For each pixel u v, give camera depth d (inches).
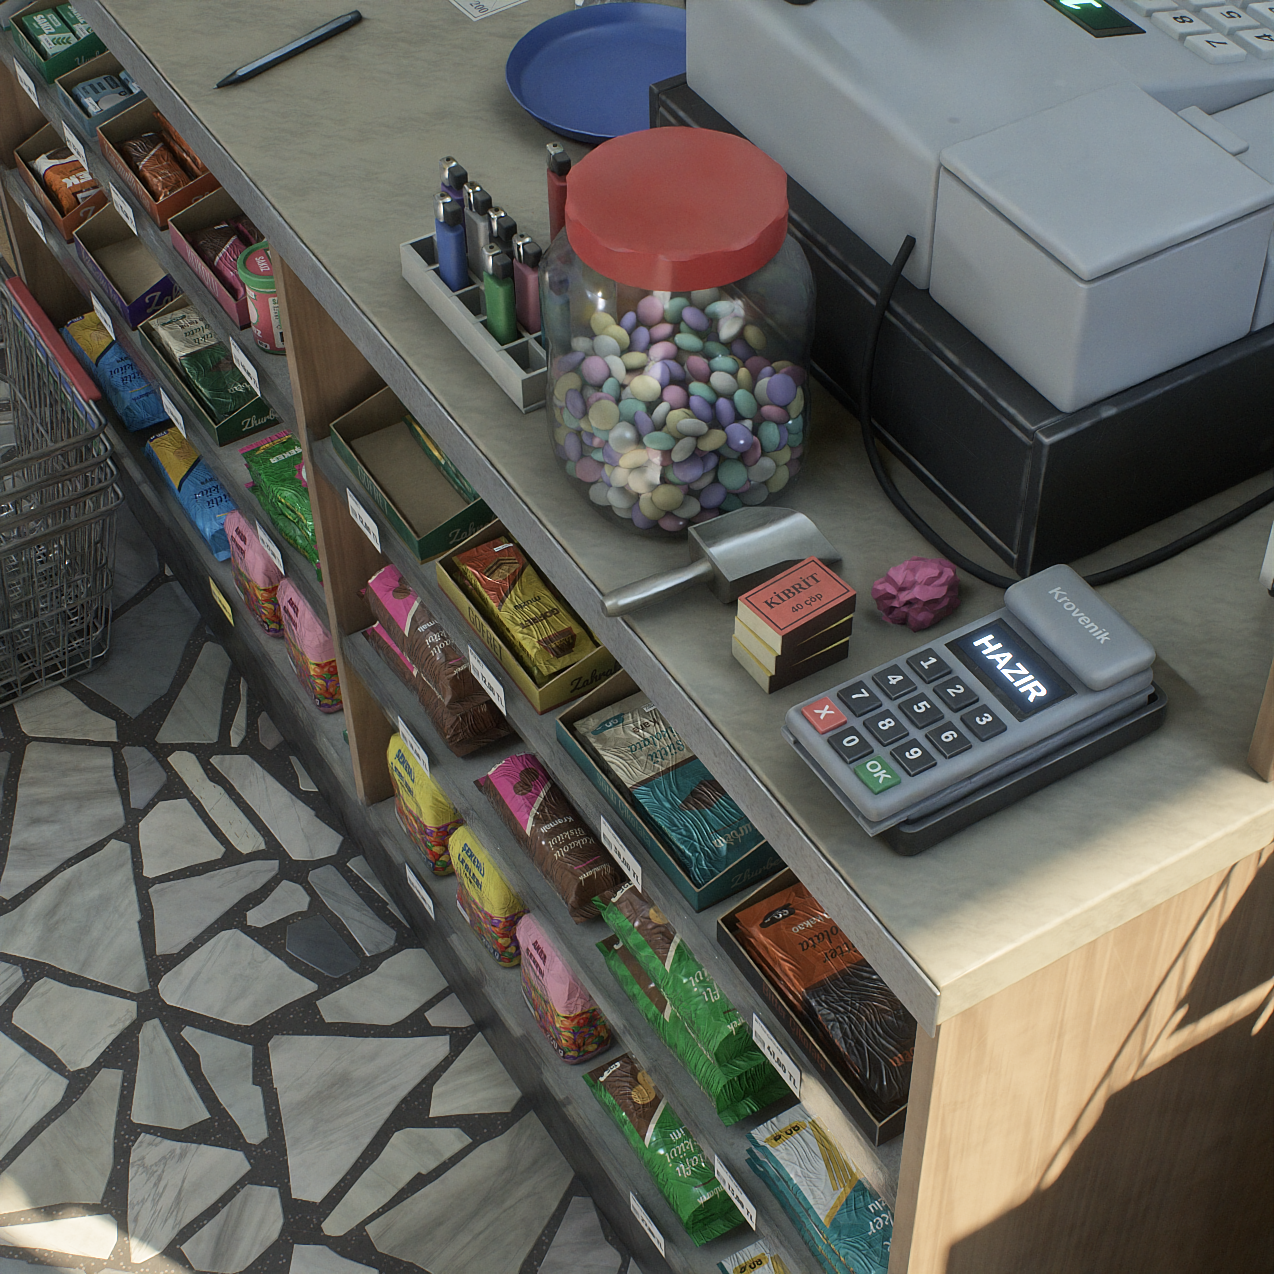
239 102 64.22
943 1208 51.38
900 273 50.81
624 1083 72.03
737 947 55.94
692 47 56.04
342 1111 82.96
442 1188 80.75
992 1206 52.82
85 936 88.50
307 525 77.11
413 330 57.16
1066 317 46.73
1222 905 49.16
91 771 94.24
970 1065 47.46
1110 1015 49.64
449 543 66.45
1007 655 46.92
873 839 45.87
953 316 50.51
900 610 49.45
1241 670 48.85
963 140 49.11
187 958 87.72
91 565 92.93
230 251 75.33
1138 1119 54.24
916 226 50.34
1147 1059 52.26
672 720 49.91
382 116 63.63
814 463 53.55
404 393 57.24
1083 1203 55.75
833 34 52.04
